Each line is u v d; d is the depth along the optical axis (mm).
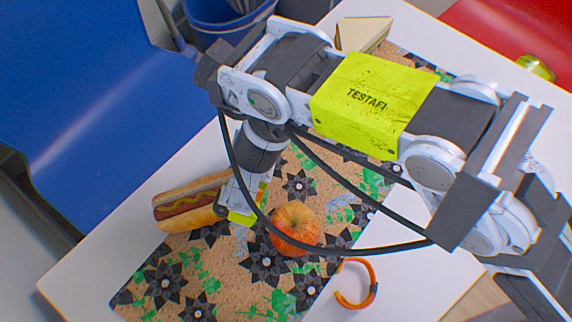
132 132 990
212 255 571
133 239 586
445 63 719
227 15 1711
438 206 323
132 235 588
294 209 535
